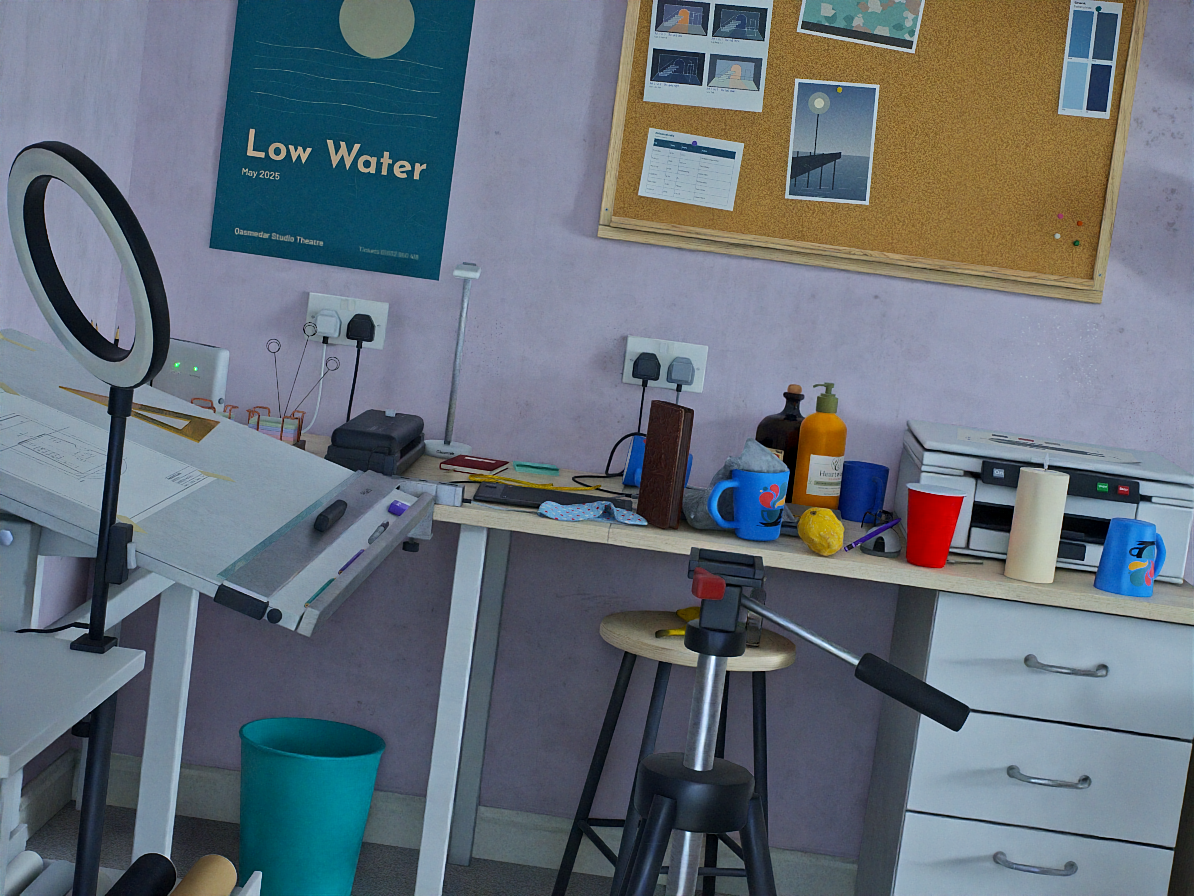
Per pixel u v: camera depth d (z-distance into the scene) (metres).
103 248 3.899
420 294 4.006
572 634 4.063
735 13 3.908
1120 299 3.942
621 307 3.990
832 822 4.077
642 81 3.931
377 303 4.003
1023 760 3.419
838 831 4.078
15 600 2.379
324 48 3.962
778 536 3.467
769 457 3.454
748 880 1.895
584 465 4.026
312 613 2.338
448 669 3.460
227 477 2.851
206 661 4.104
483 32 3.948
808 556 3.380
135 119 3.992
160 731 3.246
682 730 4.072
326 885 3.710
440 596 4.067
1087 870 3.433
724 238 3.922
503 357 4.011
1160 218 3.922
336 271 4.010
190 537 2.477
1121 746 3.408
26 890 3.016
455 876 3.981
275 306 4.023
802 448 3.769
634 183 3.952
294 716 4.108
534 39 3.944
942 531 3.401
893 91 3.910
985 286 3.934
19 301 3.467
